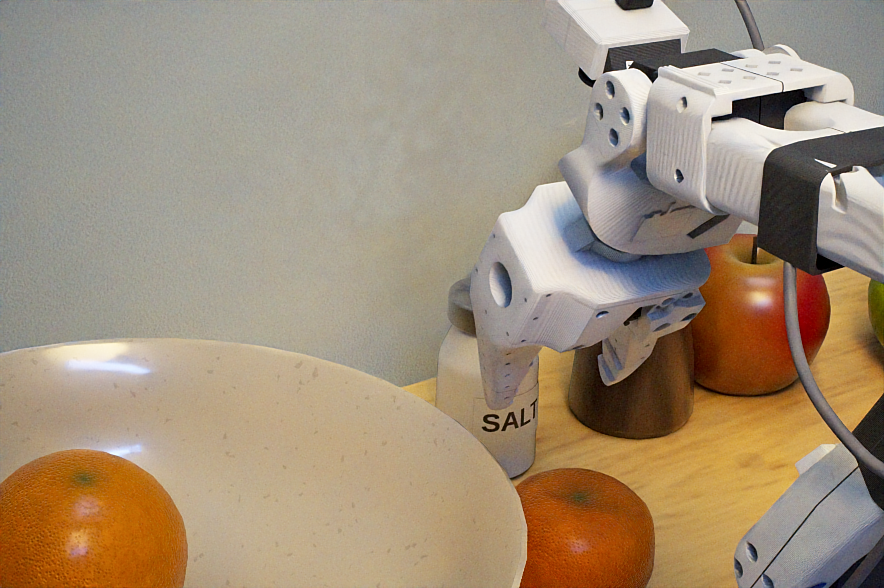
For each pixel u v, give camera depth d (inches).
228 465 31.48
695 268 26.70
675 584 32.30
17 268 33.39
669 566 32.74
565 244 26.33
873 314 38.46
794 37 41.51
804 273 36.98
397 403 30.45
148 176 34.14
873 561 21.16
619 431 36.14
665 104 23.24
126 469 28.71
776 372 37.06
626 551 30.58
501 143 38.20
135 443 31.56
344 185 36.51
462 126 37.52
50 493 27.95
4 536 27.80
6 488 28.43
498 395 28.67
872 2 42.42
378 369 38.60
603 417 36.16
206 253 35.39
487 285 26.94
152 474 31.49
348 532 30.49
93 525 27.71
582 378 36.33
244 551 30.90
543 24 27.88
